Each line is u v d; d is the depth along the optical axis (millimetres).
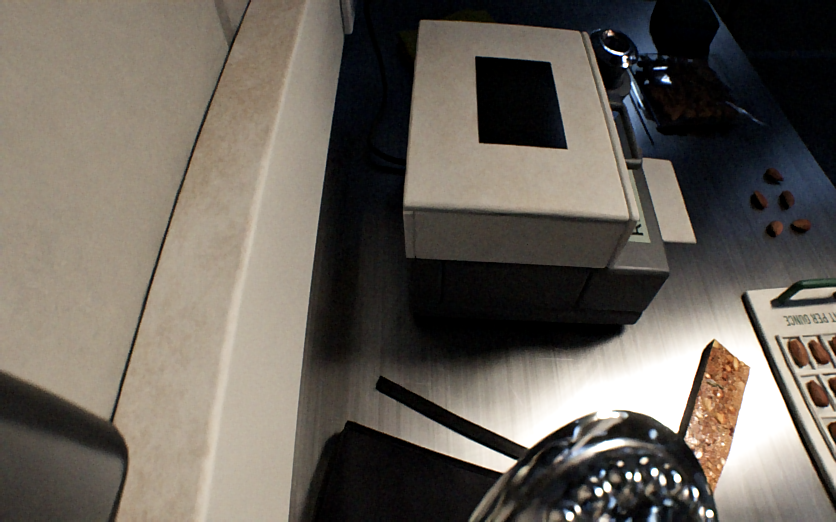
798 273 416
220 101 220
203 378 148
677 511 57
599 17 638
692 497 59
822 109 1944
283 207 223
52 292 123
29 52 117
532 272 324
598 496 53
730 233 440
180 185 202
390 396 362
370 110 527
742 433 339
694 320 391
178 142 199
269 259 201
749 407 350
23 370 113
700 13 598
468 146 299
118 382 153
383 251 429
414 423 351
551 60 348
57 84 125
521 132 305
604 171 289
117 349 153
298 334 248
